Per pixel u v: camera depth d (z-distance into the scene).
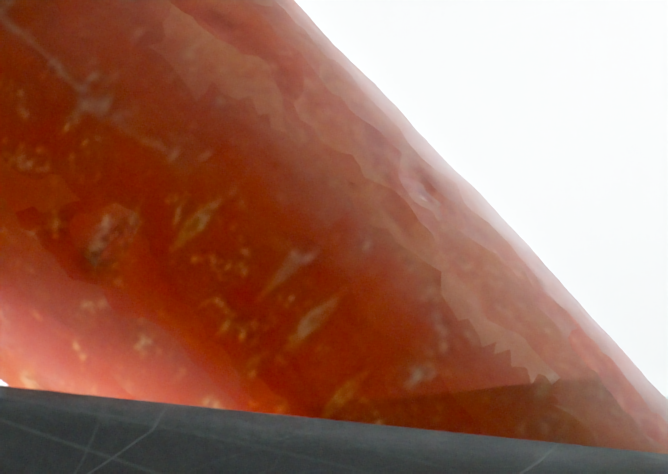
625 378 0.144
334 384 0.135
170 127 0.135
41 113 0.135
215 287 0.135
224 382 0.135
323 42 0.147
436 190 0.143
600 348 0.144
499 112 0.302
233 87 0.138
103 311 0.136
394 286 0.137
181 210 0.135
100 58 0.136
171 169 0.135
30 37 0.136
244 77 0.138
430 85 0.303
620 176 0.299
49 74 0.136
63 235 0.136
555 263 0.296
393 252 0.138
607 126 0.300
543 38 0.304
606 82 0.302
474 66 0.303
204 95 0.137
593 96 0.301
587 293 0.295
